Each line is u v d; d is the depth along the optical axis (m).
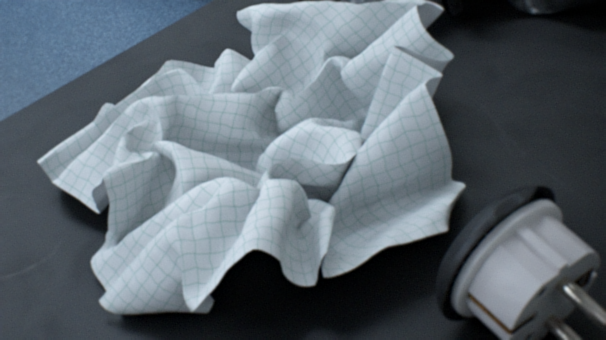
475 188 0.413
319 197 0.412
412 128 0.396
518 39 0.492
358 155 0.401
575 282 0.341
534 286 0.320
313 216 0.380
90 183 0.434
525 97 0.455
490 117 0.448
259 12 0.467
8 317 0.399
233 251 0.355
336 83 0.451
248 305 0.382
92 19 2.378
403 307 0.368
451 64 0.485
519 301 0.322
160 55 0.536
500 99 0.457
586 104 0.444
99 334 0.383
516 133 0.436
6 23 2.434
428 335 0.356
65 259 0.420
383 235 0.380
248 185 0.374
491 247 0.327
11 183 0.468
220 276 0.354
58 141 0.489
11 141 0.496
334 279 0.385
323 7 0.455
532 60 0.476
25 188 0.463
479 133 0.440
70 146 0.452
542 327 0.341
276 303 0.381
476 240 0.325
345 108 0.455
